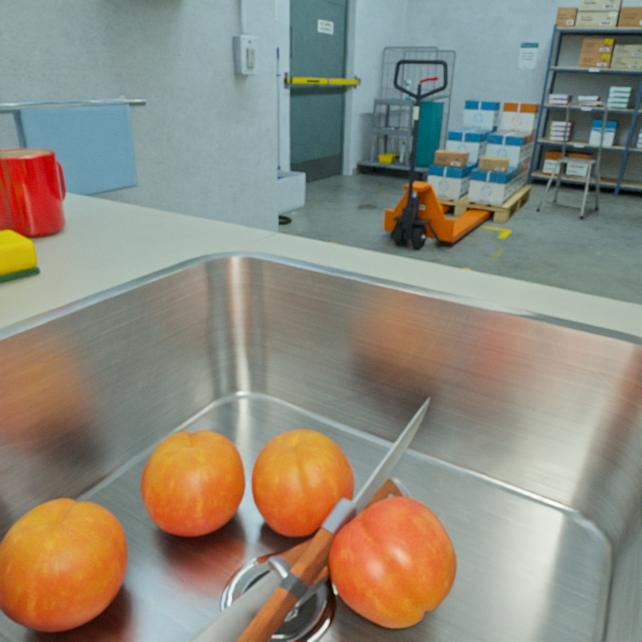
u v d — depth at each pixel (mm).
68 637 335
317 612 358
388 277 504
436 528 337
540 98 6326
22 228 579
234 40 1718
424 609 321
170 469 386
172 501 380
